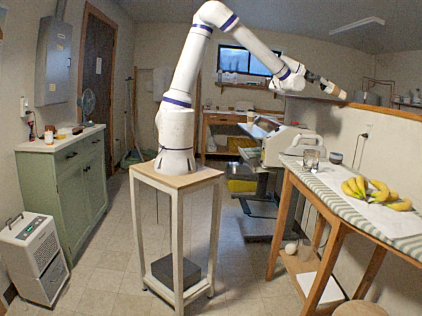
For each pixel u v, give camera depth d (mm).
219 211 1243
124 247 1850
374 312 741
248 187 3117
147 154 4135
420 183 834
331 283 1131
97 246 1802
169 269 1320
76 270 1476
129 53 3708
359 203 800
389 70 3711
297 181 1243
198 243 2019
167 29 3914
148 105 4272
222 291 1482
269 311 1306
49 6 1291
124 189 2973
